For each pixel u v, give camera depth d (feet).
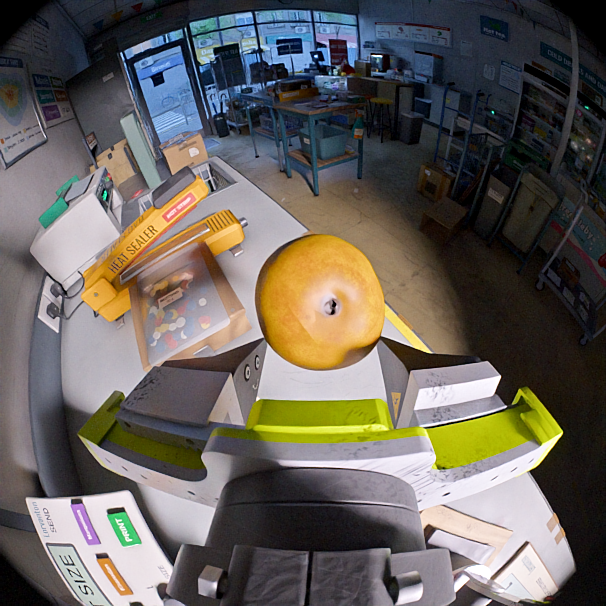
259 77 9.696
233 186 2.351
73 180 1.766
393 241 5.566
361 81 8.306
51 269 1.560
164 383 0.271
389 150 8.625
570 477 1.627
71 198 1.489
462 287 4.657
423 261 5.148
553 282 3.827
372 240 5.636
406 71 9.635
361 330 0.349
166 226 1.384
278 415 0.178
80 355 1.393
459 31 5.030
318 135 6.812
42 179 1.739
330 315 0.347
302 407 0.185
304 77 9.830
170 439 0.207
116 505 0.522
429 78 8.808
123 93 3.506
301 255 0.354
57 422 0.974
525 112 5.288
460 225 5.476
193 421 0.215
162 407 0.230
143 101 8.426
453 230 5.150
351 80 8.093
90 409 1.148
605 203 2.446
